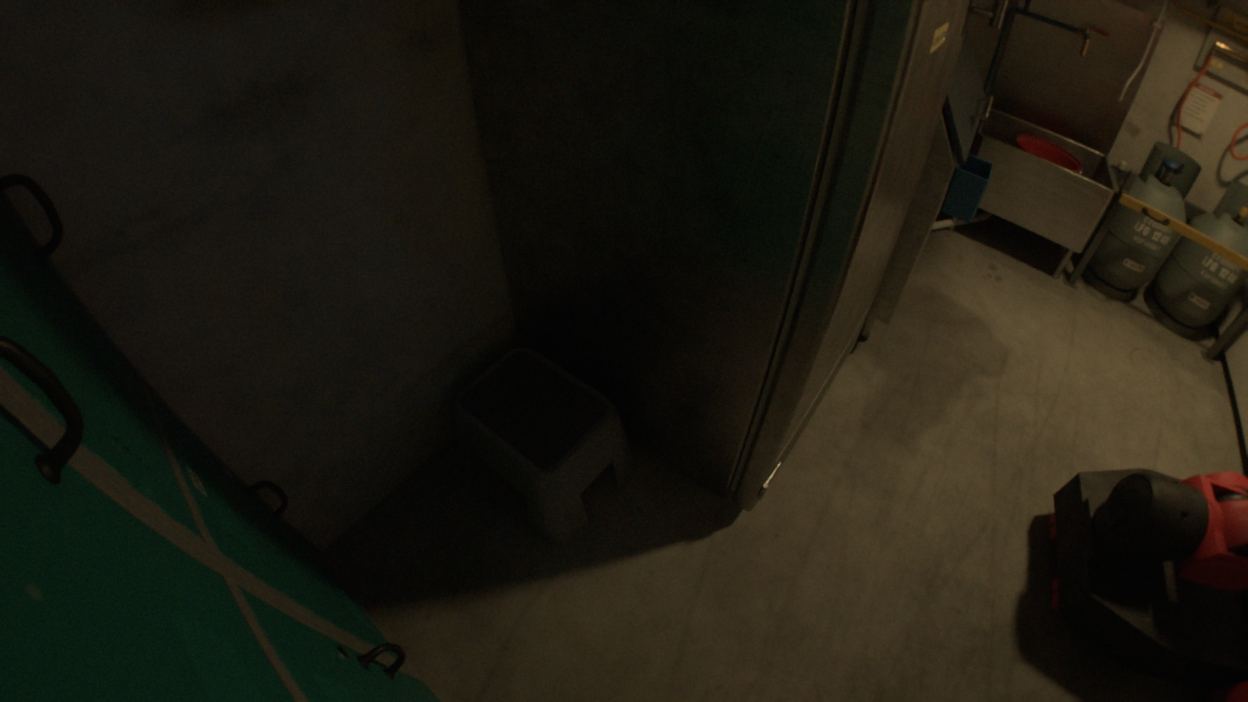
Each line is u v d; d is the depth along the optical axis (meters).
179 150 0.511
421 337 1.005
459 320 1.072
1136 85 1.244
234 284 0.649
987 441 1.133
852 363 1.346
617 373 1.039
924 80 0.501
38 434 0.214
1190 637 0.569
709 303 0.748
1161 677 0.617
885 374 1.311
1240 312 1.095
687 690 0.815
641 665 0.853
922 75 0.475
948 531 0.981
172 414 0.589
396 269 0.883
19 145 0.354
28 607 0.124
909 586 0.909
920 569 0.931
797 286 0.638
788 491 1.093
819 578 0.946
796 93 0.480
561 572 0.990
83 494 0.228
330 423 0.903
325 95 0.637
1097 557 0.713
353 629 0.660
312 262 0.741
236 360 0.697
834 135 0.491
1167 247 1.253
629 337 0.937
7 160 0.349
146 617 0.206
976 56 1.632
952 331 1.412
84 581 0.174
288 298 0.732
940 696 0.744
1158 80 1.183
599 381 1.109
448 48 0.754
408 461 1.132
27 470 0.181
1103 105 1.371
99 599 0.176
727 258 0.675
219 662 0.245
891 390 1.272
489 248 1.048
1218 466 0.954
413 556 1.015
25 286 0.305
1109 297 1.489
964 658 0.786
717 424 0.910
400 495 1.120
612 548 1.024
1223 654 0.522
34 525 0.161
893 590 0.908
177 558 0.303
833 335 0.726
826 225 0.547
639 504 1.093
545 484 0.920
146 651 0.183
